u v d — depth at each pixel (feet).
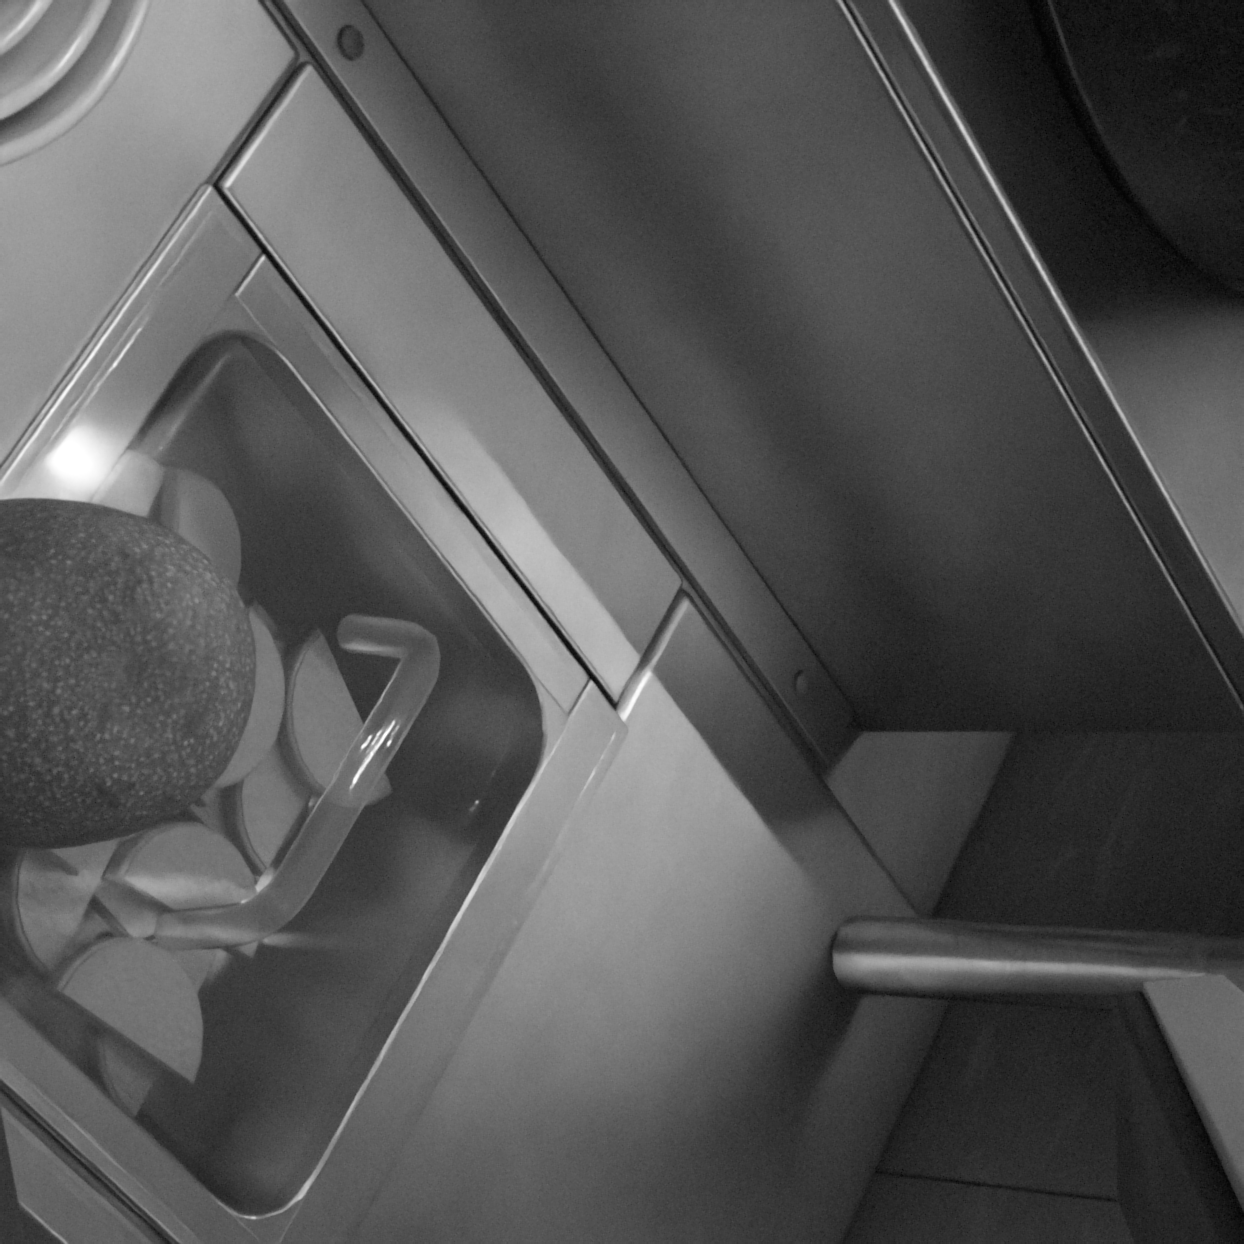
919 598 2.585
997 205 2.148
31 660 1.643
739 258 2.321
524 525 2.339
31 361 1.965
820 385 2.405
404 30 2.275
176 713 1.667
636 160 2.280
